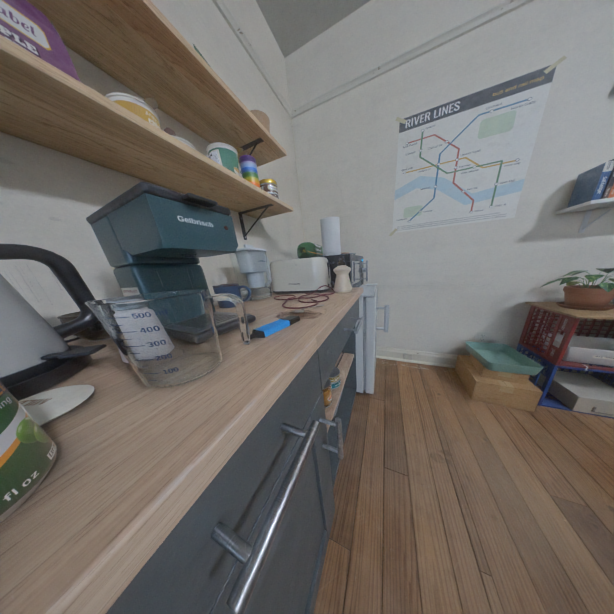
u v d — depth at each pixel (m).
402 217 1.151
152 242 0.232
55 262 0.244
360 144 1.108
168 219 0.226
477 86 0.855
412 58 0.901
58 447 0.118
